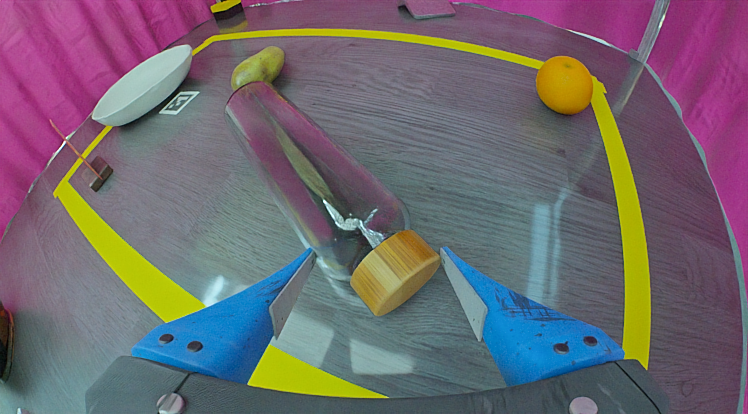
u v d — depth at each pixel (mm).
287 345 163
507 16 469
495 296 88
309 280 188
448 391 138
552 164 227
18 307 170
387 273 130
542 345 57
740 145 126
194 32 633
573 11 403
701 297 122
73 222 248
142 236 223
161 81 327
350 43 402
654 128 250
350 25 455
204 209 234
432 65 340
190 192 249
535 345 58
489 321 79
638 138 240
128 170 287
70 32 318
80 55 374
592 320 145
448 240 196
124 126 363
